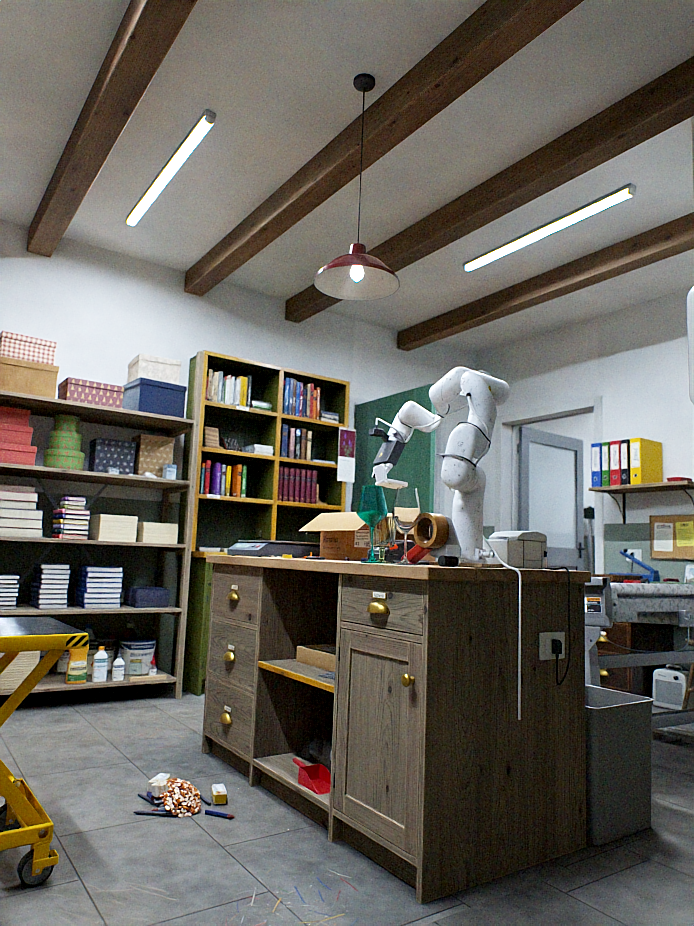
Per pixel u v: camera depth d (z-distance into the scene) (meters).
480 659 1.861
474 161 3.221
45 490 4.000
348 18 2.392
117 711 3.516
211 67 2.661
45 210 3.551
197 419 4.065
